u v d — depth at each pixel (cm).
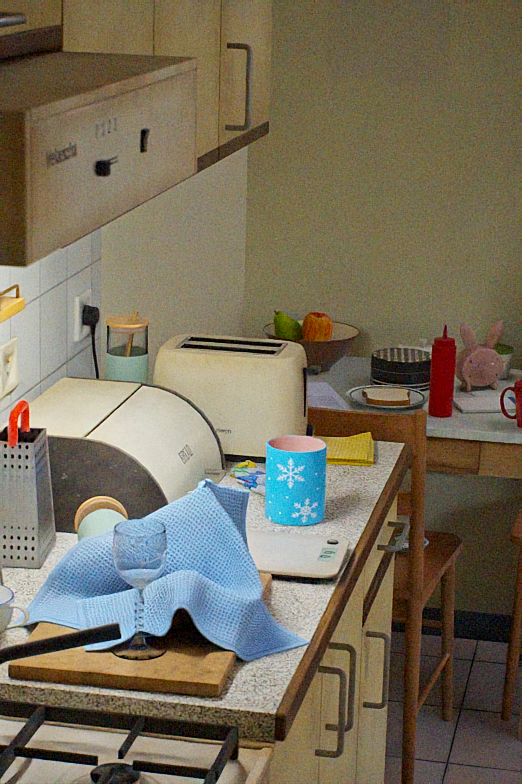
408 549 387.3
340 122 459.8
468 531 478.9
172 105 195.8
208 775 207.7
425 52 451.3
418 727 431.9
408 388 434.0
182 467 294.1
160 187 193.6
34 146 152.3
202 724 220.7
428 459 414.4
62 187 160.6
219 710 225.5
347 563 276.6
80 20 215.1
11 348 295.9
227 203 448.1
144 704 227.4
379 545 315.2
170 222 394.6
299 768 251.0
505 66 448.2
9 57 198.9
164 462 288.7
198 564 250.5
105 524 260.6
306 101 460.3
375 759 338.0
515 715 439.8
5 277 293.2
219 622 239.4
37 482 269.4
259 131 320.1
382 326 470.3
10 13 185.0
